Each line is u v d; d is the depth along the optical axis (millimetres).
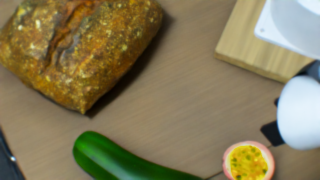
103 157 655
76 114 724
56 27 681
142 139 710
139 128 717
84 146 662
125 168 647
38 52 681
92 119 721
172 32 778
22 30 692
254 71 749
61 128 715
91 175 668
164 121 721
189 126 718
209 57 762
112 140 709
